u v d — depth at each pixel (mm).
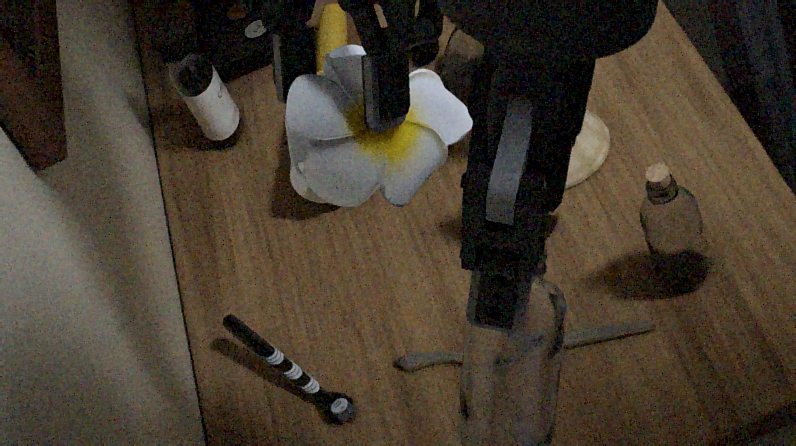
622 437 828
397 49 626
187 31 1119
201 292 1066
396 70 650
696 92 1006
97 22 1218
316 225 1068
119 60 1240
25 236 790
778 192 910
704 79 1012
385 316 976
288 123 668
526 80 423
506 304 488
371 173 657
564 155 453
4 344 685
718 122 976
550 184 459
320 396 936
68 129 979
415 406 910
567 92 445
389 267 1007
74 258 863
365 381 942
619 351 875
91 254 902
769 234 889
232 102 1170
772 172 924
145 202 1107
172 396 937
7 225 768
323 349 977
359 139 669
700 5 1905
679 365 848
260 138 1167
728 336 847
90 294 862
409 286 987
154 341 955
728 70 2264
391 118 653
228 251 1086
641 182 967
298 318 1007
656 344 866
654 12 430
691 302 878
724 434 801
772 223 894
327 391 938
